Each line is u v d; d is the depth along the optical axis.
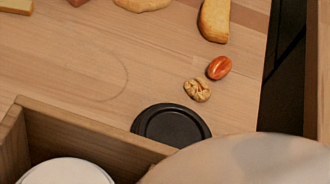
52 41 0.438
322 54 0.545
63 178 0.263
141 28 0.484
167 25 0.499
